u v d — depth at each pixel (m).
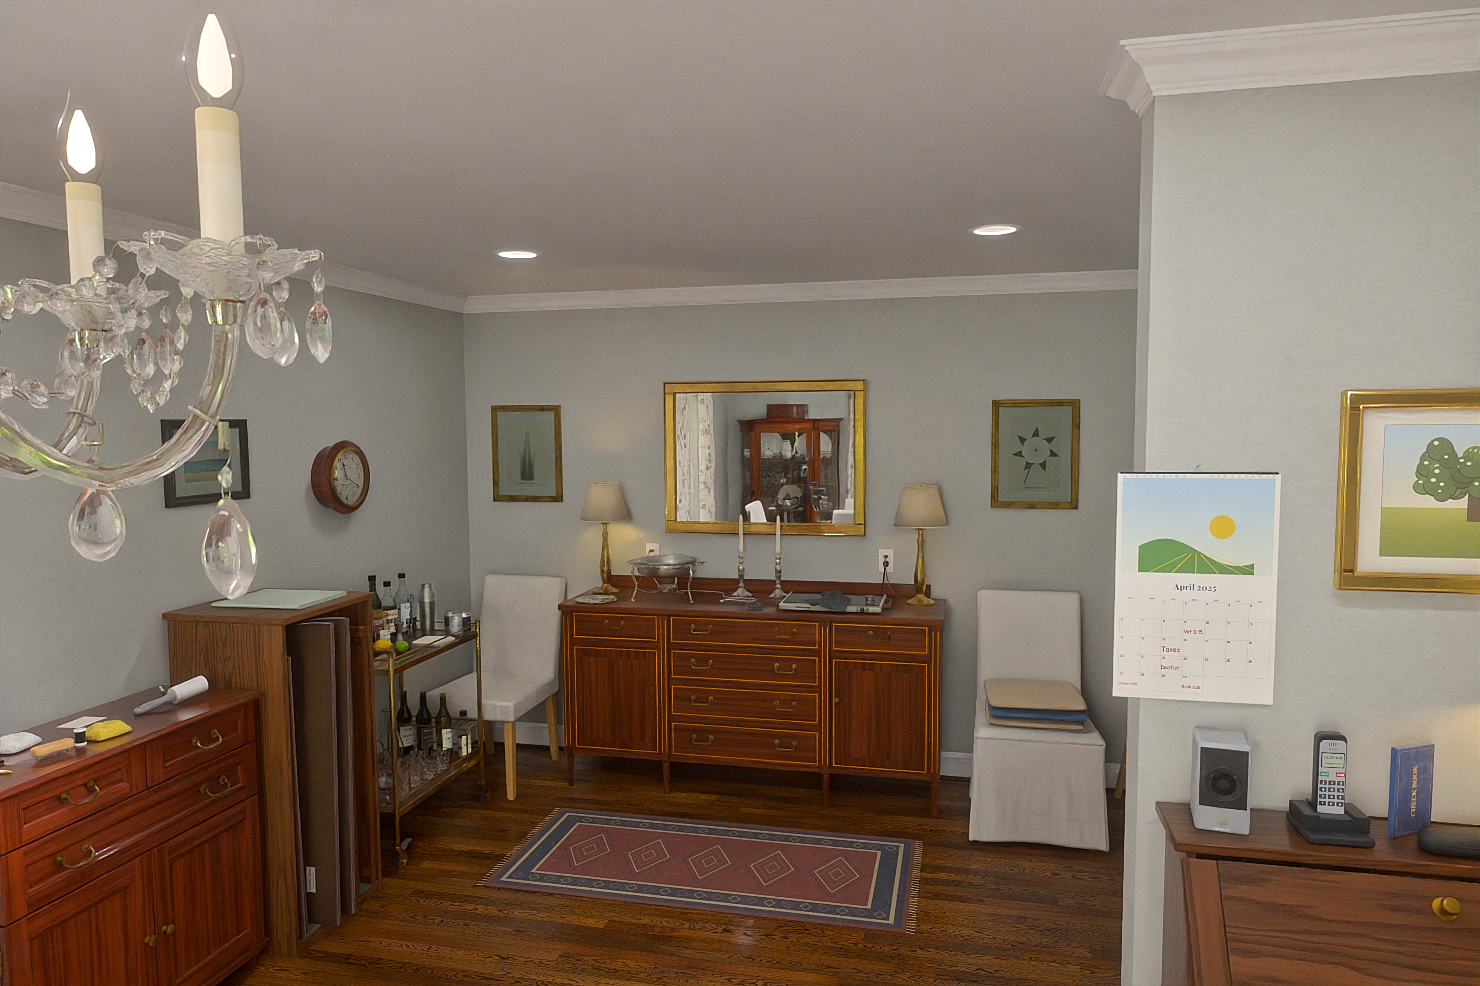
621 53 1.744
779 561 4.782
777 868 3.835
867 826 4.236
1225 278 1.755
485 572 5.292
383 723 4.526
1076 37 1.686
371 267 4.140
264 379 3.731
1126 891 1.967
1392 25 1.612
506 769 4.548
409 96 1.966
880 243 3.660
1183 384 1.785
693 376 4.937
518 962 3.192
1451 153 1.660
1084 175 2.651
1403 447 1.699
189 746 2.853
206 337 3.443
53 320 2.863
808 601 4.468
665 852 3.985
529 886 3.702
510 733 4.525
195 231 3.296
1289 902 1.577
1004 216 3.185
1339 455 1.717
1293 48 1.668
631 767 4.976
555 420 5.106
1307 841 1.651
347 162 2.463
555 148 2.350
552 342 5.099
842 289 4.701
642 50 1.731
